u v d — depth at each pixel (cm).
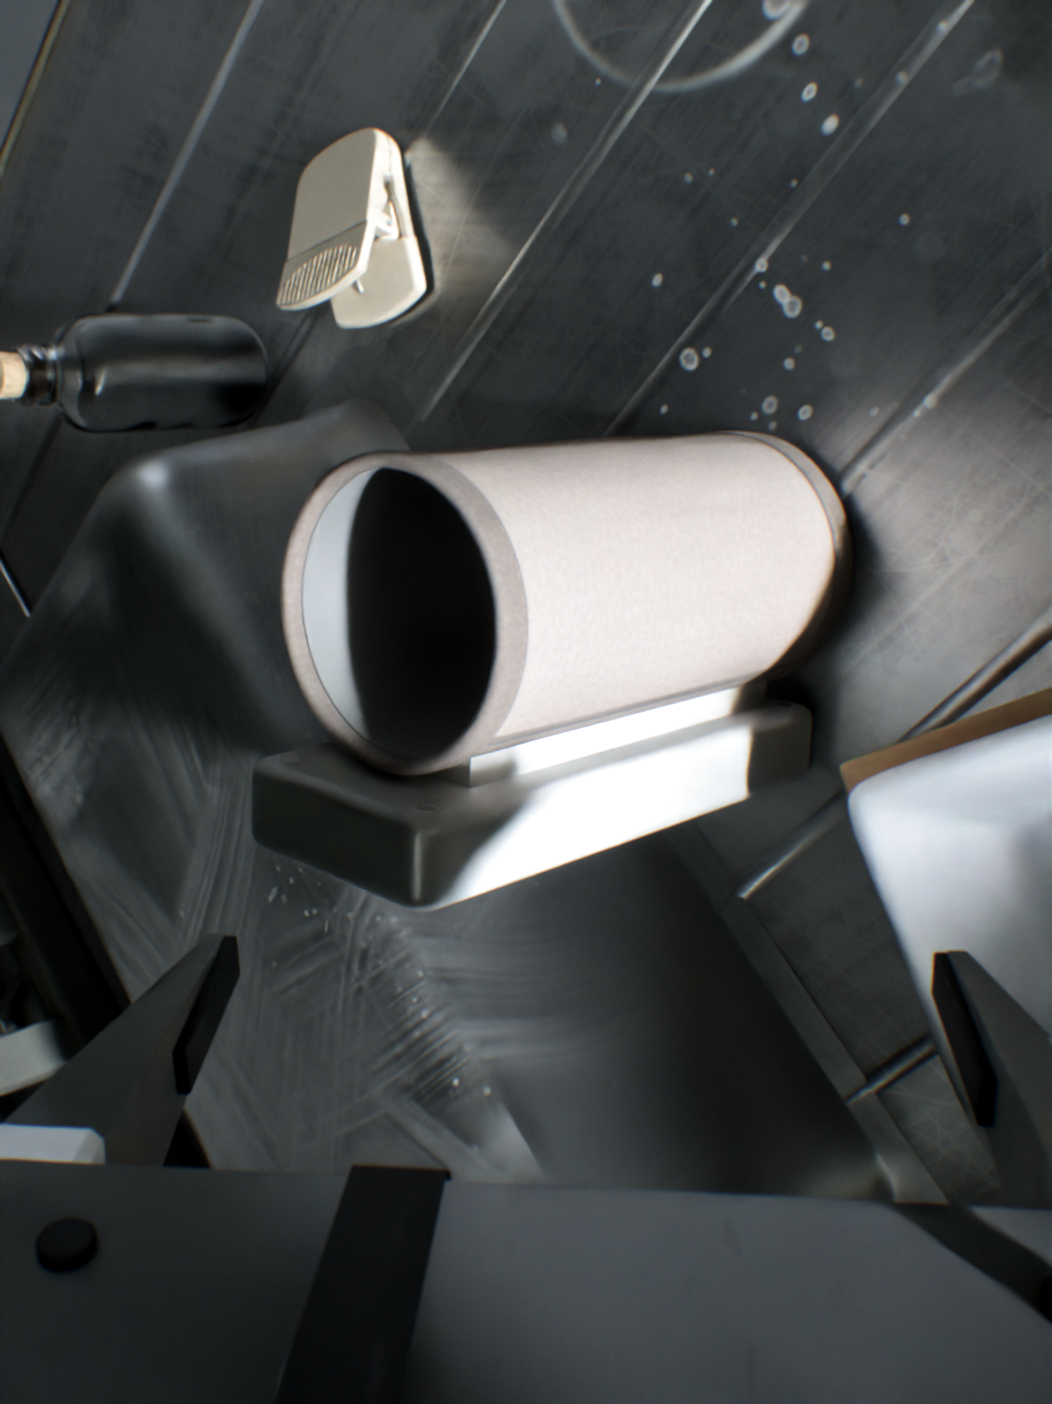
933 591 37.8
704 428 42.0
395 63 48.7
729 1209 15.2
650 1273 14.4
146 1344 14.0
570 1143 37.1
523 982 39.4
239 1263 14.9
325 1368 12.7
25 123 63.6
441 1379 13.4
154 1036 21.3
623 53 42.5
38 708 50.0
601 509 32.6
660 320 42.6
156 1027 21.6
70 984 66.8
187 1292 14.6
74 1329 14.2
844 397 38.9
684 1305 14.0
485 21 45.7
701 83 40.8
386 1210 15.2
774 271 39.9
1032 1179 18.2
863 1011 40.7
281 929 42.1
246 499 45.7
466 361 48.0
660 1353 13.5
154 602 44.6
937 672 38.0
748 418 41.0
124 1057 20.8
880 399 38.2
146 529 44.6
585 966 40.6
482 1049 37.9
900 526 38.2
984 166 35.7
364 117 50.0
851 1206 15.1
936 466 37.4
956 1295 13.9
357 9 49.6
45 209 63.3
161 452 46.0
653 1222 15.1
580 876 42.5
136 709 45.9
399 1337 13.1
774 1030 41.9
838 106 38.1
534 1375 13.4
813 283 39.2
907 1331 13.6
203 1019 22.6
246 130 54.2
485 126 46.3
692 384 42.1
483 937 39.7
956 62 35.8
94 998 66.9
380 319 49.8
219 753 43.2
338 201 48.8
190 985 22.8
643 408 43.4
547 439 46.1
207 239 56.5
